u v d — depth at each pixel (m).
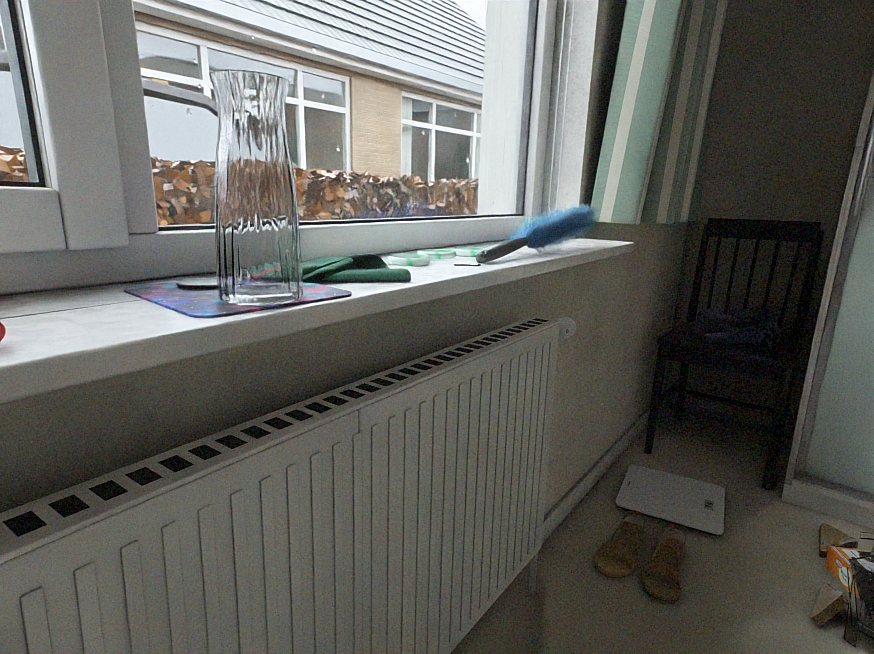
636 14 1.266
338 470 0.649
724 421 2.419
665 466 2.001
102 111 0.555
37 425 0.485
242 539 0.551
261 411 0.677
